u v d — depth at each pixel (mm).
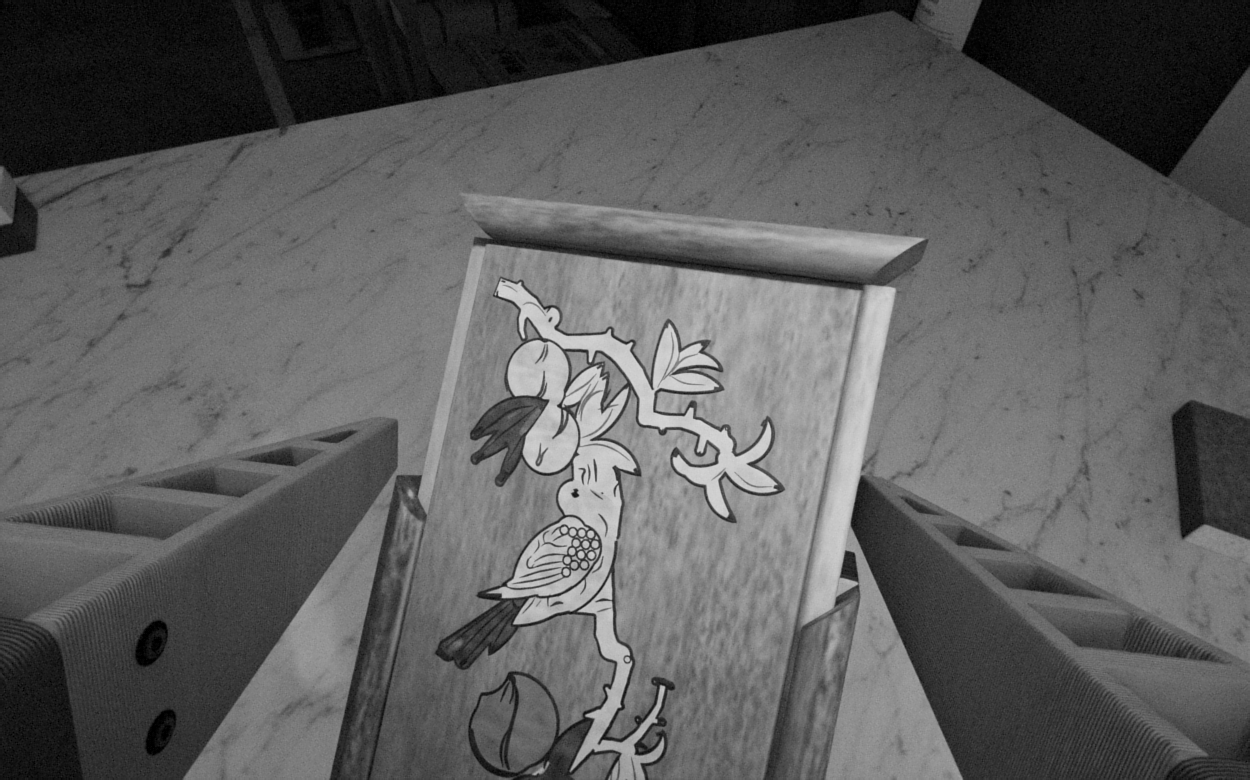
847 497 104
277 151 784
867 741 414
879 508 113
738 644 103
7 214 632
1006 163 824
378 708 121
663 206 745
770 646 102
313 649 436
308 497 90
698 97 897
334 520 99
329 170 764
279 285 645
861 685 435
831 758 408
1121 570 492
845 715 423
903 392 590
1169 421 581
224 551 71
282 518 83
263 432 540
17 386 559
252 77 2617
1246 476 516
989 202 772
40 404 549
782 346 106
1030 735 68
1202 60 1059
